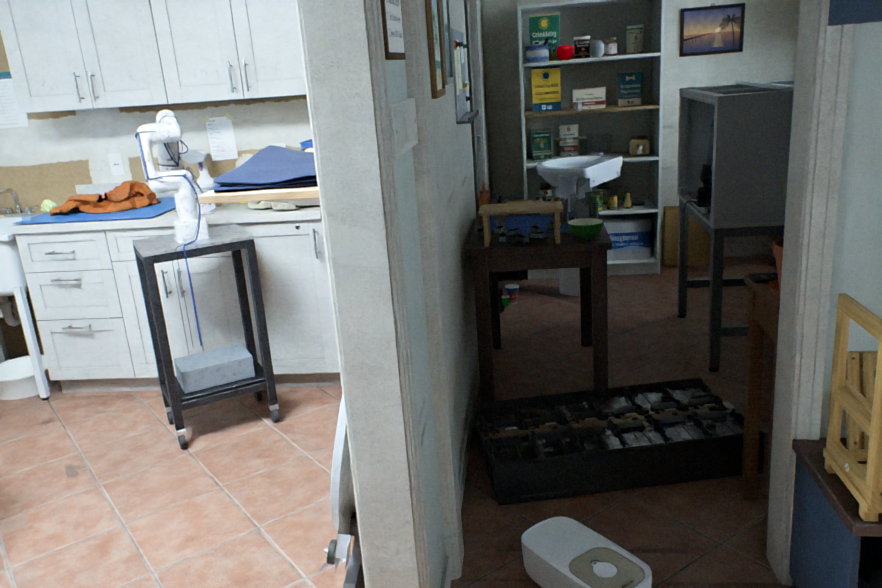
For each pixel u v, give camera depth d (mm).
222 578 2390
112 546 2604
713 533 2425
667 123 5302
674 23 5110
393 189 1559
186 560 2494
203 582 2378
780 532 2152
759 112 3228
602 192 5361
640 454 2663
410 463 1694
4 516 2847
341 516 1991
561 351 3993
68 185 4155
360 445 1689
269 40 3491
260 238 3522
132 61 3592
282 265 3549
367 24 1426
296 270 3549
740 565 2271
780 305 2065
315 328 3626
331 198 1528
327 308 3579
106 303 3710
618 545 2399
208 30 3509
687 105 4022
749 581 2202
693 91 3698
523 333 4296
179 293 3642
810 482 1953
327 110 1477
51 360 3829
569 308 4660
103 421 3583
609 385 3544
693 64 5172
